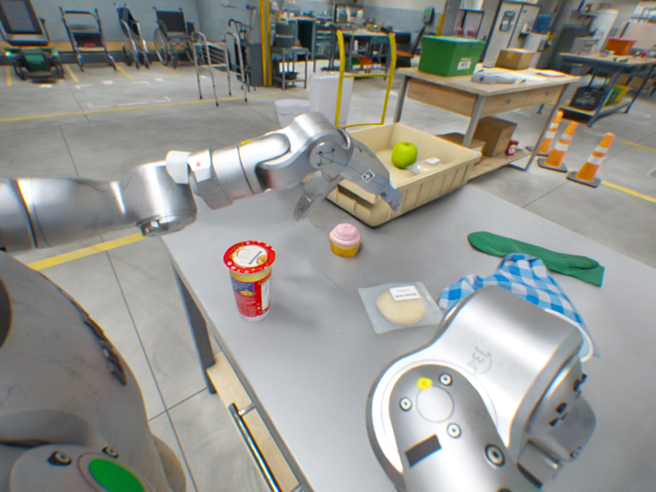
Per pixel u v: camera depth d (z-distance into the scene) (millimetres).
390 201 490
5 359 142
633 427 402
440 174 767
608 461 369
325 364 441
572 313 548
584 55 4952
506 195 2830
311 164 366
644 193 3081
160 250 1909
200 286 539
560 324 131
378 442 123
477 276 579
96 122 3525
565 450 181
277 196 798
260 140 348
